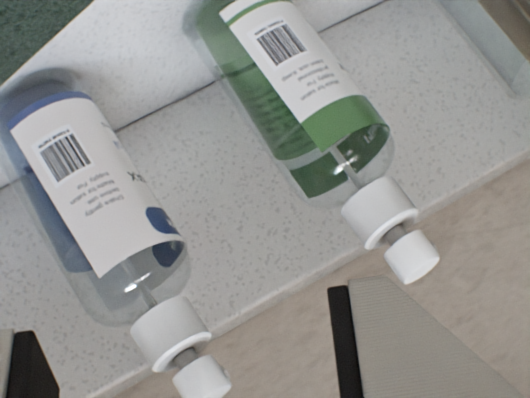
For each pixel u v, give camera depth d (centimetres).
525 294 49.4
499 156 50.4
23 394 9.9
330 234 47.8
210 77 50.2
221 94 50.4
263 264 46.9
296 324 47.8
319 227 47.9
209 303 45.9
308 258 47.2
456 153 50.2
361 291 10.1
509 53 53.0
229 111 50.1
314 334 47.7
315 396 46.4
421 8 53.7
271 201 48.3
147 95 48.3
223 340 47.2
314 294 48.5
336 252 47.5
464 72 52.3
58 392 11.0
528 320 48.9
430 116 51.0
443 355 9.4
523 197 51.6
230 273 46.6
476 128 50.9
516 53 53.1
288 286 46.7
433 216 50.7
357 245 47.8
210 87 50.5
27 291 45.4
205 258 46.8
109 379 44.1
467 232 50.5
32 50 34.6
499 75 52.4
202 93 50.4
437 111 51.1
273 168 49.0
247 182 48.6
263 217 47.9
